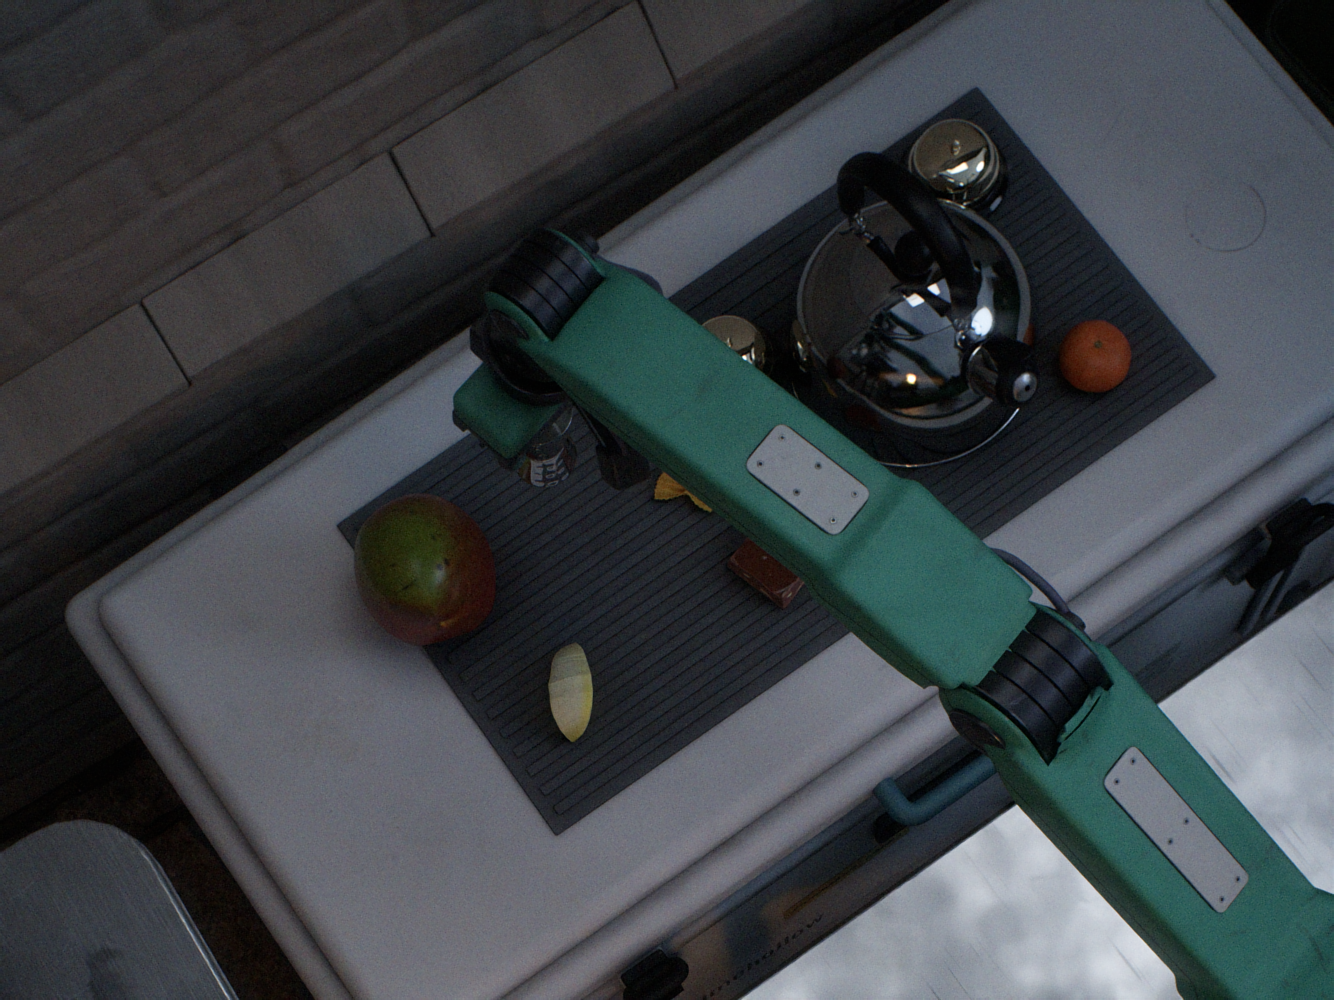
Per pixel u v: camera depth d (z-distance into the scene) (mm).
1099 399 1788
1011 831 1751
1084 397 1791
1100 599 1790
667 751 1762
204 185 1770
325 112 1774
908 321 1684
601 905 1749
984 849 1750
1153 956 1724
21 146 1622
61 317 1811
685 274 1842
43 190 1673
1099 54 1851
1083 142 1837
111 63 1602
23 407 1853
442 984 1744
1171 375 1789
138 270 1814
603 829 1757
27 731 2255
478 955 1746
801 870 1913
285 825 1778
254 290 1870
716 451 1288
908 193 1597
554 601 1793
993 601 1291
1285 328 1792
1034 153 1838
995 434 1785
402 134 1849
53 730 2277
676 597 1786
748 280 1833
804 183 1849
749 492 1284
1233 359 1791
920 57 1863
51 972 1142
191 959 1138
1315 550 2089
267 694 1801
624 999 1778
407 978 1747
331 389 2014
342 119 1791
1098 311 1804
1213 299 1802
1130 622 1855
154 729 1832
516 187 1904
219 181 1775
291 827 1778
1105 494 1778
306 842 1774
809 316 1727
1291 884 1389
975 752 1923
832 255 1719
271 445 1877
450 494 1816
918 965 1737
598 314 1302
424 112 1846
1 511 1898
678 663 1774
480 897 1755
